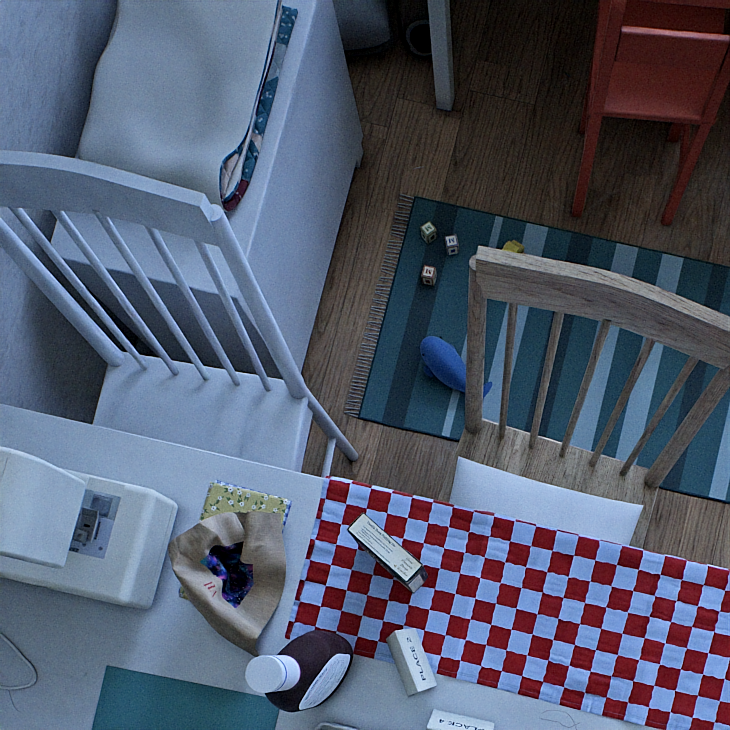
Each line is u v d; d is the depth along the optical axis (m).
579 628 0.873
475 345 0.927
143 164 1.147
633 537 1.169
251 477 0.885
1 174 0.782
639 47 1.219
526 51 1.697
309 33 1.222
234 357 1.485
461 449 1.177
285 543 0.880
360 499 0.881
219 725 0.865
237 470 0.885
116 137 1.147
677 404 1.642
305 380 1.649
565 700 0.868
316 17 1.233
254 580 0.869
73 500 0.692
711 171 1.680
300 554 0.879
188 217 0.791
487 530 0.879
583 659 0.871
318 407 1.259
